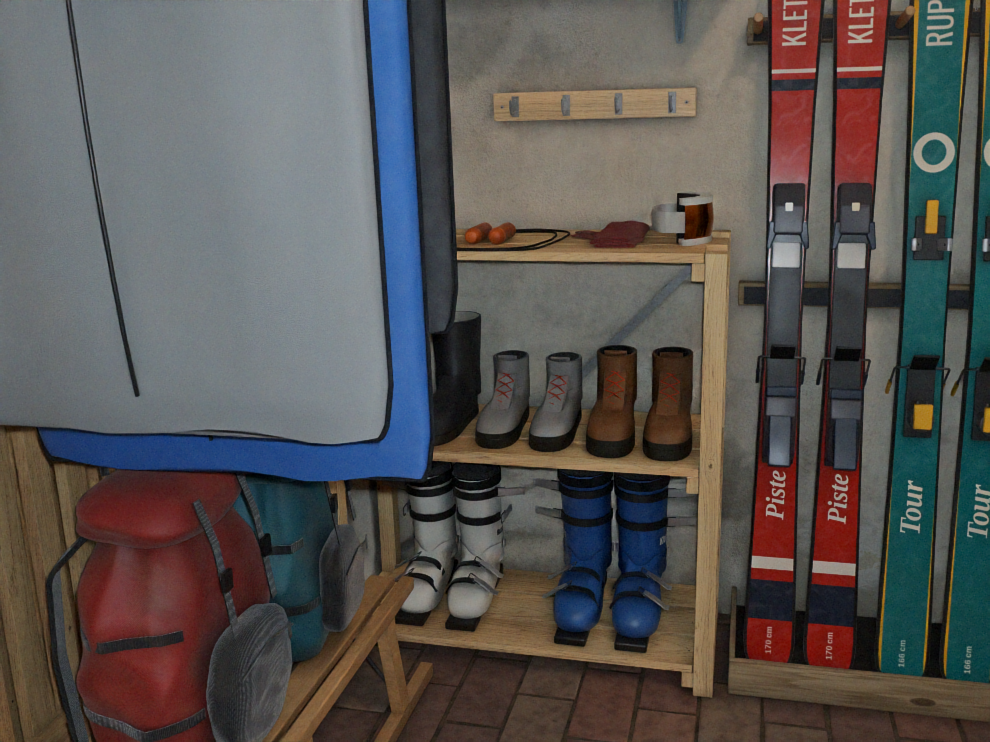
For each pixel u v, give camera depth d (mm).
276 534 1657
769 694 2008
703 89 2067
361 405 1048
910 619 1998
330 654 1772
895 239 2057
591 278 2231
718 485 1899
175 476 1351
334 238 992
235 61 950
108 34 985
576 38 2110
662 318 2213
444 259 1271
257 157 973
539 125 2172
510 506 2330
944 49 1853
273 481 1652
